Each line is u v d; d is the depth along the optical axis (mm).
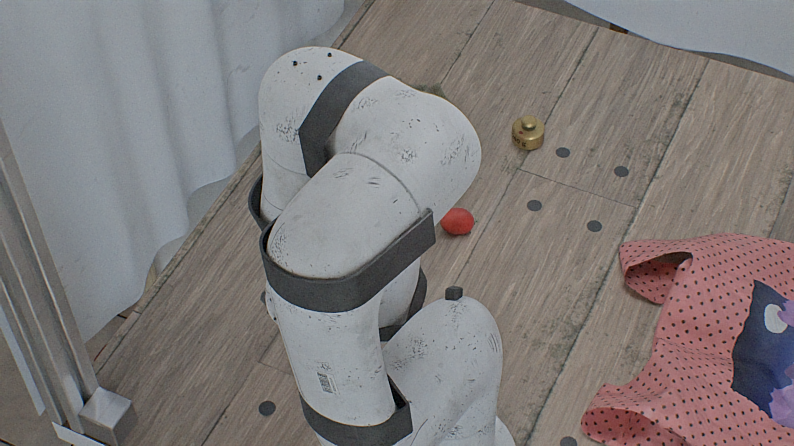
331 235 773
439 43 1587
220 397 1260
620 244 1373
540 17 1614
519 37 1590
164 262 1870
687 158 1452
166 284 1352
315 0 1561
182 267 1366
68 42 1079
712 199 1411
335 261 772
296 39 1555
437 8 1630
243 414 1246
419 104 837
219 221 1407
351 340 803
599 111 1503
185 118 1357
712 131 1478
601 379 1263
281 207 933
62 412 1233
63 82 1097
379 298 806
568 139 1475
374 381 835
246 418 1243
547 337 1297
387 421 867
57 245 1194
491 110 1509
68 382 1174
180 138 1367
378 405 852
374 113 831
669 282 1335
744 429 1201
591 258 1361
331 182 795
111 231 1248
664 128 1483
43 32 1051
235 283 1351
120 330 1315
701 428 1178
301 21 1561
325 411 869
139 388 1269
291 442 1225
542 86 1533
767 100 1509
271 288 813
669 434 1198
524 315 1315
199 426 1239
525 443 1218
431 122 827
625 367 1271
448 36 1595
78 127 1139
